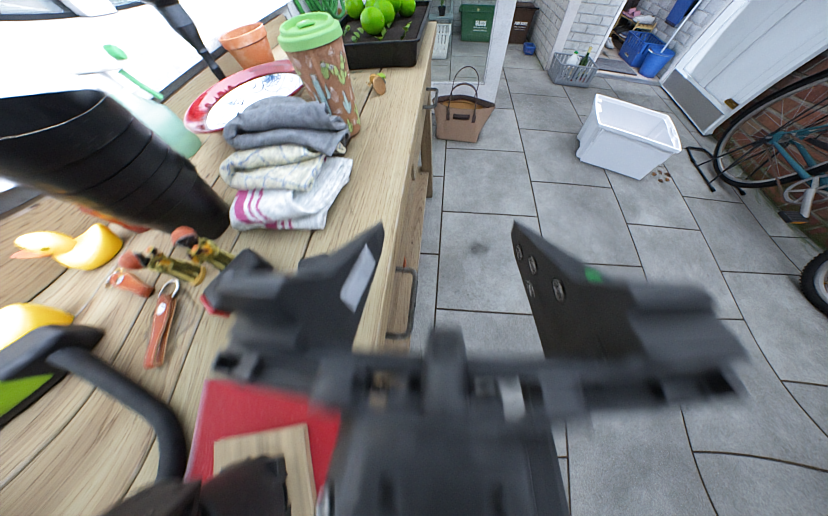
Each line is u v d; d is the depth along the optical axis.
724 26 1.404
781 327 0.856
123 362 0.182
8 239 0.206
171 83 0.347
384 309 0.210
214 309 0.173
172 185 0.175
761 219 1.153
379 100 0.370
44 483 0.142
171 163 0.173
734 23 1.354
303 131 0.218
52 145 0.110
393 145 0.309
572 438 0.744
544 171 1.374
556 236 1.152
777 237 1.086
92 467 0.144
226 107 0.332
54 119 0.141
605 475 0.674
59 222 0.230
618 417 0.761
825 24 1.054
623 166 1.300
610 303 0.054
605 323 0.056
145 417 0.145
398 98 0.370
